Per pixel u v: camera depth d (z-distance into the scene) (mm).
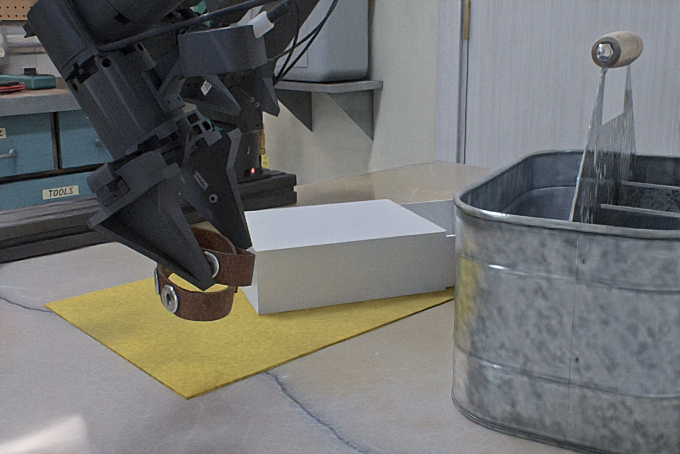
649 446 468
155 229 496
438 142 1991
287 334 665
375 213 827
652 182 691
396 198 1182
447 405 546
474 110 1915
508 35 1811
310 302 724
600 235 451
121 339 658
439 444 495
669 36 1544
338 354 630
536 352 485
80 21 478
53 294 775
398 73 2074
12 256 882
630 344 456
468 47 1903
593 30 1657
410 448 491
